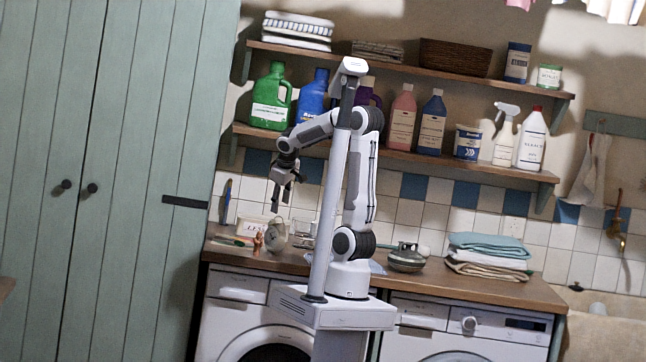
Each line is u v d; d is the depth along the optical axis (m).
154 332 5.299
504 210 5.910
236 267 5.305
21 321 5.270
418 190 5.883
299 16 5.582
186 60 5.186
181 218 5.253
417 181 5.878
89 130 5.200
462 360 5.343
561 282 5.958
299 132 5.038
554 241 5.936
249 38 5.731
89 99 5.186
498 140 5.738
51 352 5.289
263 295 5.319
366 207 4.855
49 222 5.232
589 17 5.842
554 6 5.830
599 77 5.873
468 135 5.700
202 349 5.337
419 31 5.816
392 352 5.373
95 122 5.197
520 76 5.694
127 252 5.258
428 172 5.886
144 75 5.185
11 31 5.143
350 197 4.865
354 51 5.617
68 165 5.210
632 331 5.439
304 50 5.568
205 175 5.239
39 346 5.284
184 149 5.224
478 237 5.693
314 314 4.716
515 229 5.913
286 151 5.095
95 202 5.231
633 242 5.953
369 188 4.854
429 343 5.376
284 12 5.703
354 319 4.787
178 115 5.208
